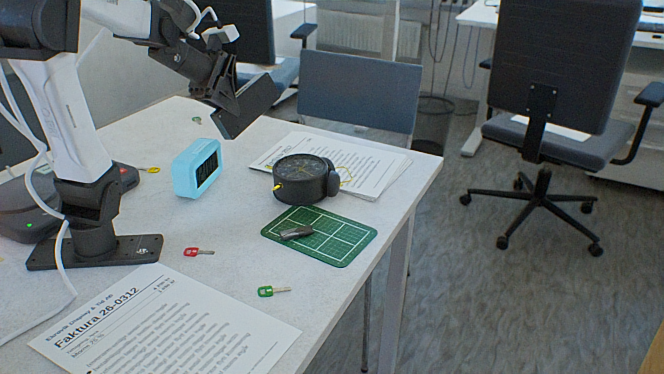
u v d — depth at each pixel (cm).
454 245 213.1
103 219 77.9
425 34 351.0
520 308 182.0
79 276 79.9
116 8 76.0
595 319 178.5
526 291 189.8
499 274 197.8
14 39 63.1
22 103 203.8
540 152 194.5
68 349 67.3
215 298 76.1
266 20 218.4
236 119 105.4
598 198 249.3
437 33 330.4
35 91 67.3
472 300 184.8
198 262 83.5
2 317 72.2
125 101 307.0
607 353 165.5
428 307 181.1
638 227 228.5
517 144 199.2
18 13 60.9
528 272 199.3
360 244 88.5
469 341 168.0
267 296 76.9
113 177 79.6
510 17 171.8
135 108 315.4
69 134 71.0
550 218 232.8
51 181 96.7
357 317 175.9
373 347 164.6
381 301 183.0
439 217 231.0
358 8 371.5
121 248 84.2
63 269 74.1
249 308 74.5
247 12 218.0
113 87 296.5
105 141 121.2
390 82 158.4
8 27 61.8
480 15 255.0
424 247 211.3
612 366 161.0
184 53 94.0
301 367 66.9
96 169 75.9
